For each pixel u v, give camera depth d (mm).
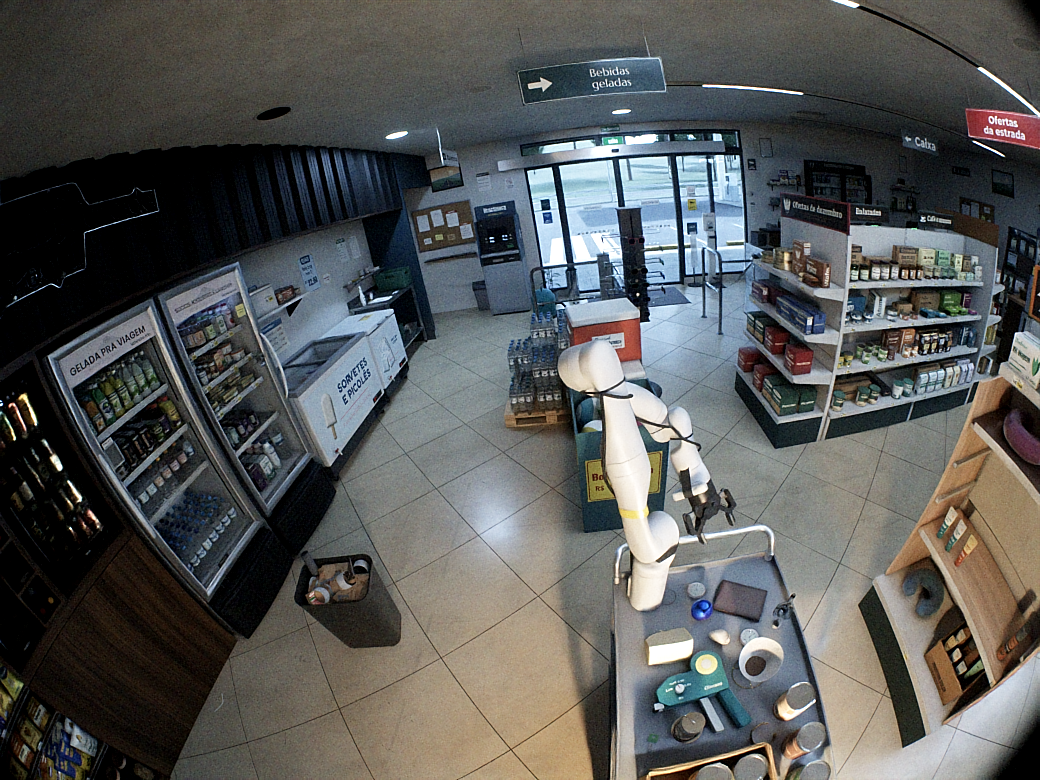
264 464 2340
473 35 1471
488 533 2336
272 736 1124
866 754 519
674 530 775
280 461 2509
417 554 2253
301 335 3709
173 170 1568
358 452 3398
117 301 1291
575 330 2347
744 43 1527
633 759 533
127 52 526
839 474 1993
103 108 711
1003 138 562
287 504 2325
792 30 1168
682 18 1306
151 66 688
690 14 1244
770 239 5273
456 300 6895
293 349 3569
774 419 2364
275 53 1078
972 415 679
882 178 4509
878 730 584
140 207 1328
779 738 450
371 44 1318
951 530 797
